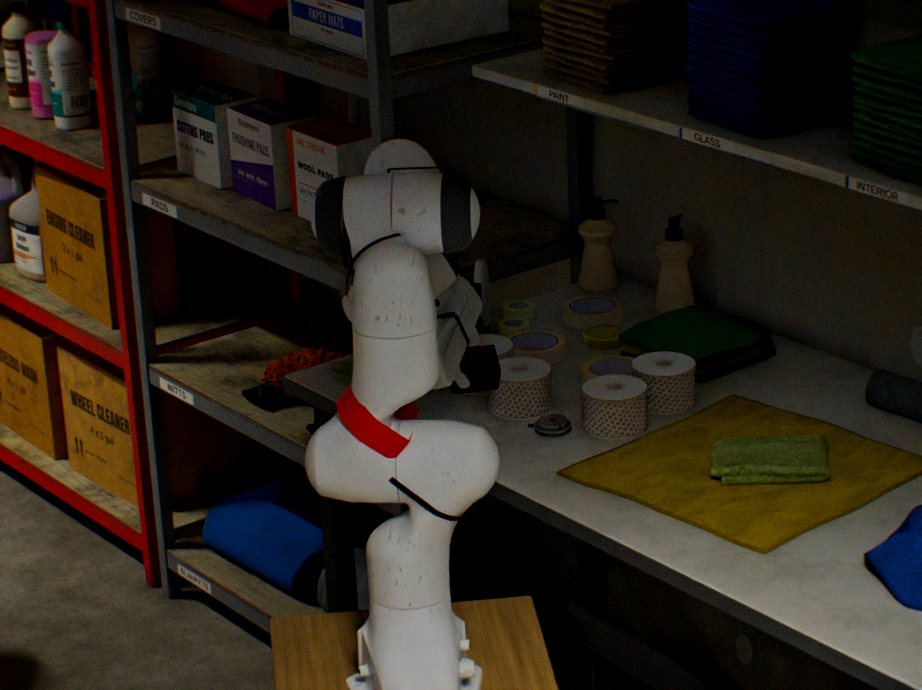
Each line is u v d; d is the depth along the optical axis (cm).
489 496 490.7
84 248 516.6
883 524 337.6
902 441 363.8
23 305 537.6
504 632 341.4
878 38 370.9
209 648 494.6
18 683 483.6
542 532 478.9
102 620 507.9
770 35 353.7
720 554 331.1
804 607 315.6
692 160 413.5
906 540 320.2
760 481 350.2
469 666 321.2
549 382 379.0
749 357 393.3
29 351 553.6
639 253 431.7
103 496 537.8
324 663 335.0
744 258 409.4
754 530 336.6
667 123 369.8
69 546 541.9
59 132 515.3
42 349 547.0
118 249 492.4
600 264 425.7
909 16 364.6
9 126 521.5
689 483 352.2
